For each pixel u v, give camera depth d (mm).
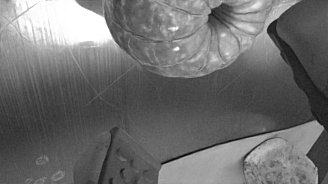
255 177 303
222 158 288
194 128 244
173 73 134
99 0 149
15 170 182
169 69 132
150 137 224
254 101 264
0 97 152
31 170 187
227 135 273
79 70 165
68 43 154
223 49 134
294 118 317
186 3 113
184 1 112
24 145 175
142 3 114
